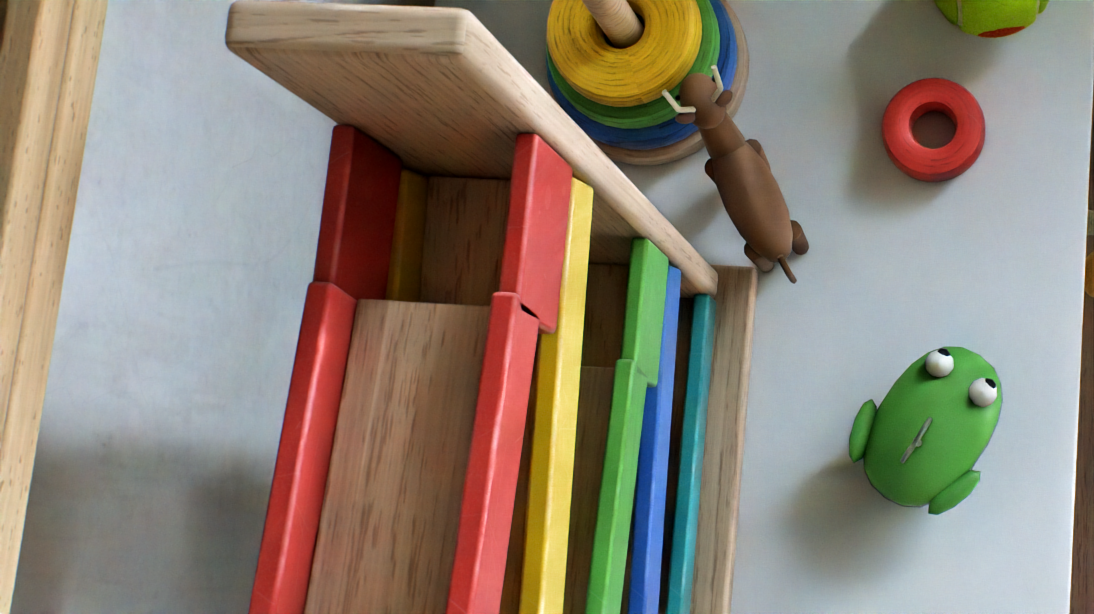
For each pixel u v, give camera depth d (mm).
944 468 780
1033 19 828
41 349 442
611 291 738
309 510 494
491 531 483
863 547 818
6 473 429
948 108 838
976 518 816
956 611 808
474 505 478
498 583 492
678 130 831
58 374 593
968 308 836
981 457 821
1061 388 824
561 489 558
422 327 517
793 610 815
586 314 738
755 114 864
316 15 441
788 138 861
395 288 556
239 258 728
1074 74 854
